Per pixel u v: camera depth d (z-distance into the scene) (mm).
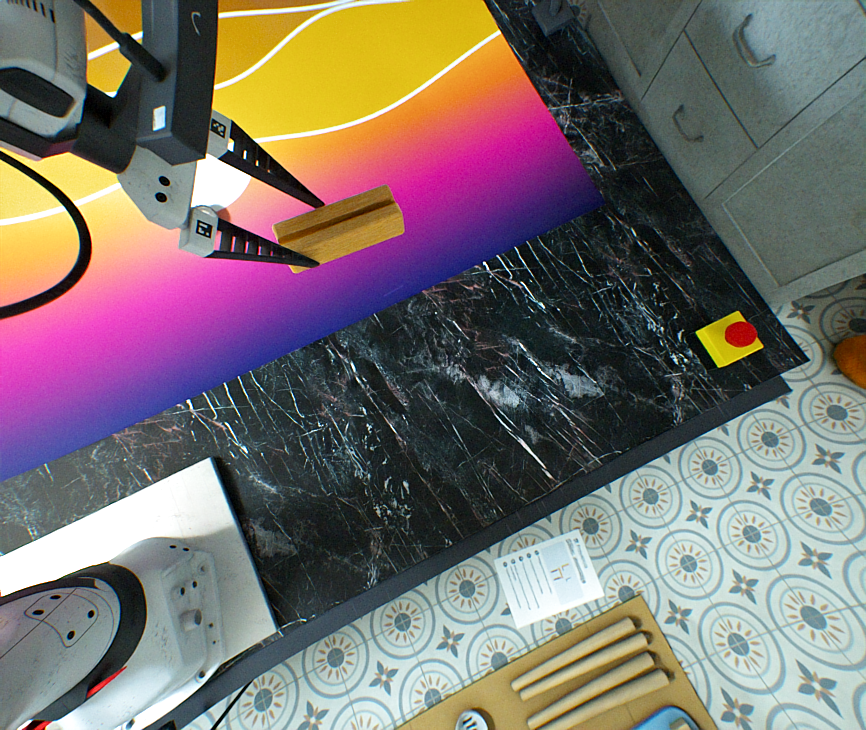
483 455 767
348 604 725
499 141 886
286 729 1437
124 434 777
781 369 795
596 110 899
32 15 311
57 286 297
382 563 734
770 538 1540
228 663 708
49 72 311
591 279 830
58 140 355
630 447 769
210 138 452
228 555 725
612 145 884
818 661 1480
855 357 1588
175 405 785
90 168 874
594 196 862
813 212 1377
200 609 672
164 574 642
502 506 750
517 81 913
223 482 760
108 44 922
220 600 712
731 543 1536
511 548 1532
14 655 470
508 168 875
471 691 1444
